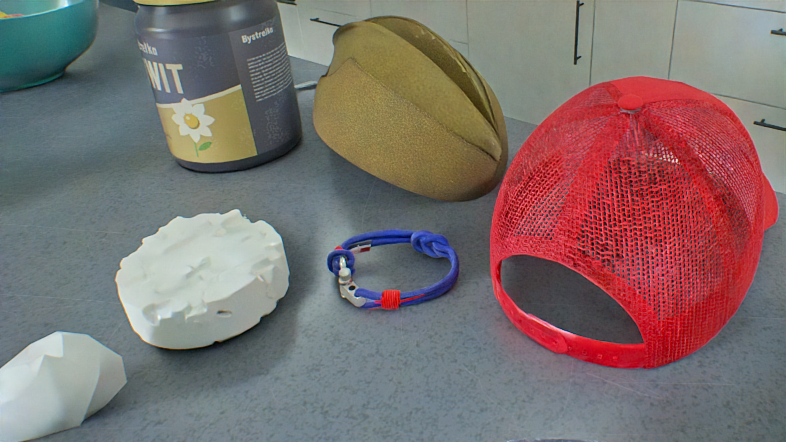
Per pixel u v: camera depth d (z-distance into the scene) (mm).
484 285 391
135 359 340
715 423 294
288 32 3352
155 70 495
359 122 472
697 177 311
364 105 473
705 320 323
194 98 497
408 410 307
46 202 499
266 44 514
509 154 553
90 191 514
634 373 324
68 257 429
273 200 493
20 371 284
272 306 365
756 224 343
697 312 313
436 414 304
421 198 489
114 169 549
